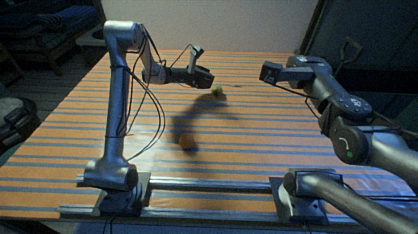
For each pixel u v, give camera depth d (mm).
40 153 669
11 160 646
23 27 2202
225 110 851
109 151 448
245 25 1184
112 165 447
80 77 2448
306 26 1177
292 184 449
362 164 300
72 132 743
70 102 877
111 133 447
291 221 494
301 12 1123
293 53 1295
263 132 757
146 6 1127
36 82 2350
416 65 1587
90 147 691
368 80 1716
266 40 1245
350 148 299
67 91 2222
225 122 795
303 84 462
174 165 641
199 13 1145
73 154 668
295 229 518
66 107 851
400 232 238
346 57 1579
